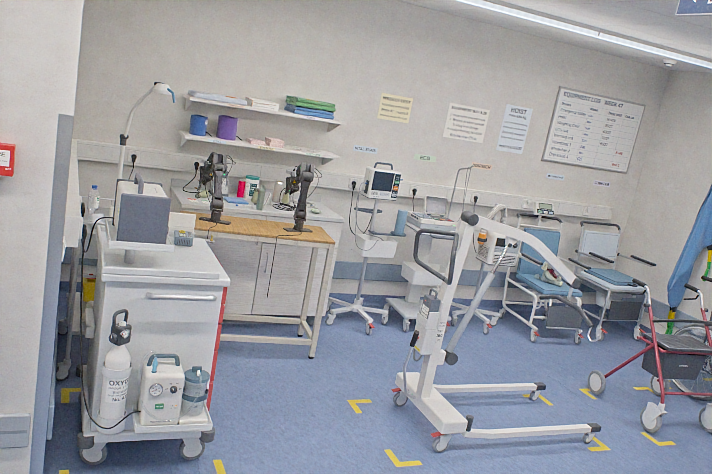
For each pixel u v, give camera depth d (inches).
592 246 255.62
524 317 254.16
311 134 208.47
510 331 234.80
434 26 214.30
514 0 166.52
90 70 179.20
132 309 111.68
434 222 211.73
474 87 226.27
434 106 222.41
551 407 179.00
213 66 191.26
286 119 204.00
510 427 163.19
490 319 236.53
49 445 122.05
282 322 191.31
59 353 157.32
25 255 97.24
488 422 163.61
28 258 97.51
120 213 106.45
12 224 95.39
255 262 189.53
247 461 128.81
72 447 122.87
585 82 243.61
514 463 146.76
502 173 240.70
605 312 265.93
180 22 184.54
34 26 89.57
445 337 216.62
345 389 166.70
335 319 213.99
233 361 170.41
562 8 164.76
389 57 211.32
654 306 254.67
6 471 105.13
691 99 247.77
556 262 155.41
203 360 119.30
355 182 215.06
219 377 160.47
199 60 189.31
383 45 209.41
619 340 248.10
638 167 265.32
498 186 241.63
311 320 205.07
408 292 225.33
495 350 213.48
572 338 240.06
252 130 200.87
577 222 261.05
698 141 243.68
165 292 113.06
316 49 201.49
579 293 231.69
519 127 237.79
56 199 96.67
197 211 178.91
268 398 154.82
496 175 239.93
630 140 258.90
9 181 93.68
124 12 178.44
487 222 144.51
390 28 208.73
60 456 119.64
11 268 97.00
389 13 207.22
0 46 88.70
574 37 215.27
